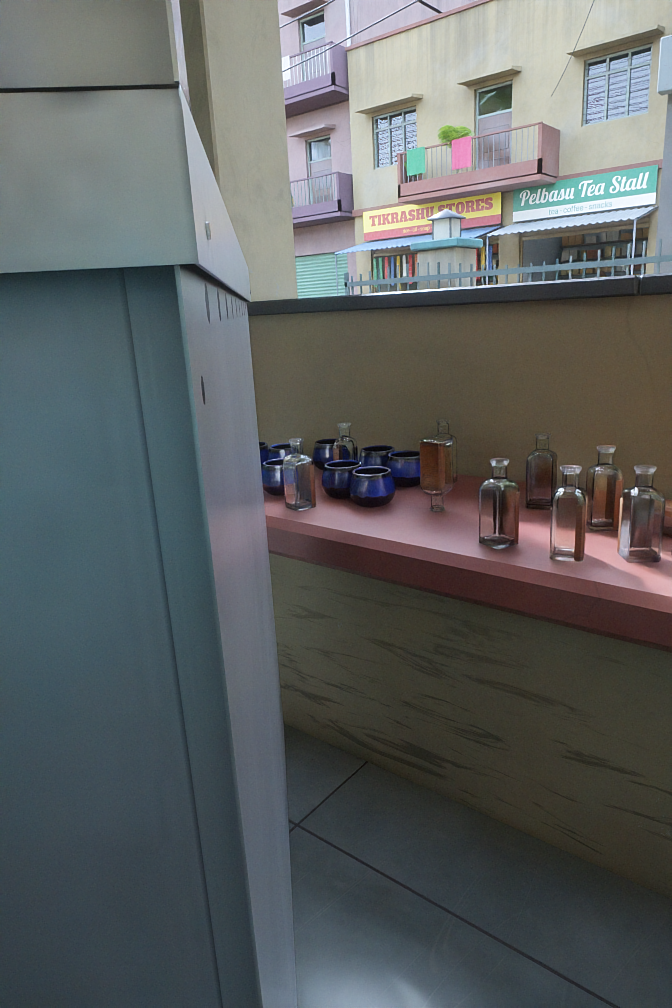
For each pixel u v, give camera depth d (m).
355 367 1.482
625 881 0.938
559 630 0.910
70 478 0.244
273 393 1.657
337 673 1.207
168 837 0.291
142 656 0.266
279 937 0.463
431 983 0.813
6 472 0.241
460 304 1.261
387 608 1.093
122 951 0.305
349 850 1.019
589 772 0.936
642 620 0.785
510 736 1.005
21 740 0.271
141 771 0.280
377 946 0.864
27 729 0.270
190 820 0.289
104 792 0.281
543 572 0.862
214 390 0.293
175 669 0.269
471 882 0.951
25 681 0.264
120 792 0.282
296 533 1.110
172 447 0.244
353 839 1.039
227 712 0.245
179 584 0.258
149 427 0.241
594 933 0.865
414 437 1.432
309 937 0.881
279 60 1.623
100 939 0.301
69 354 0.233
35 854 0.286
